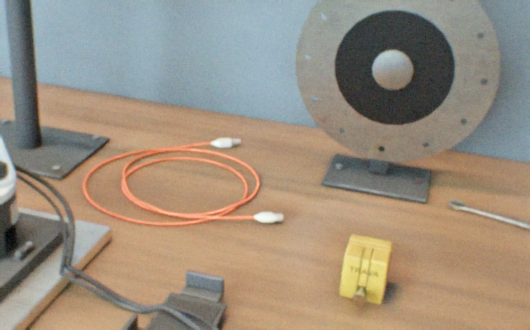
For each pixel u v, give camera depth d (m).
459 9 0.867
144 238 0.814
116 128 1.094
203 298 0.699
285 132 1.120
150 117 1.143
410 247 0.831
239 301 0.718
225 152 1.039
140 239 0.812
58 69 1.241
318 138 1.106
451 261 0.809
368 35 0.909
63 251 0.720
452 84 0.905
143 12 1.153
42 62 1.244
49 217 0.813
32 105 0.971
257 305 0.714
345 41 0.920
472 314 0.721
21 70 0.945
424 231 0.866
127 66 1.200
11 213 0.704
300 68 0.954
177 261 0.776
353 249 0.725
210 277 0.703
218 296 0.701
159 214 0.866
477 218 0.904
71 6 1.185
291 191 0.940
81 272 0.704
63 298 0.705
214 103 1.182
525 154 1.069
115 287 0.727
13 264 0.699
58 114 1.131
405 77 0.911
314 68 0.948
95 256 0.775
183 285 0.737
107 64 1.210
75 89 1.237
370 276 0.715
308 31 0.931
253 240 0.824
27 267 0.705
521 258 0.823
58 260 0.736
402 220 0.888
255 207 0.895
